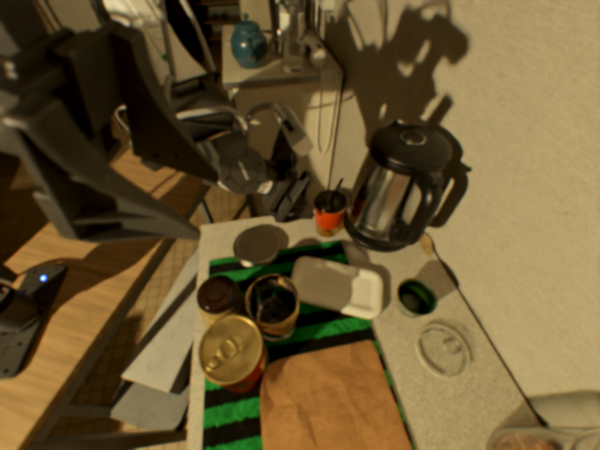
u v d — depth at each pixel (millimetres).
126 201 154
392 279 500
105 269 515
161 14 259
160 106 192
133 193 156
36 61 126
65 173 133
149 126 205
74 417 972
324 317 451
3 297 380
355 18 764
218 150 278
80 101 150
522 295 367
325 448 341
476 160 412
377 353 414
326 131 1055
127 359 1095
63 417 972
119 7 328
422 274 507
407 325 446
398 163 385
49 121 110
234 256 530
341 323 444
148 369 851
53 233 573
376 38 662
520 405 374
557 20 282
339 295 465
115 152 215
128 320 1198
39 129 106
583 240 287
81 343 428
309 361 406
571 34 271
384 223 471
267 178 381
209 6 3472
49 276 495
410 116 567
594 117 263
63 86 144
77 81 141
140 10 328
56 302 473
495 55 356
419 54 509
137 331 1168
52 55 131
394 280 499
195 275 1067
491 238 405
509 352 402
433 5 455
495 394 382
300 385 386
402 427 354
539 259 337
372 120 749
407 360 411
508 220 372
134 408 867
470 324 446
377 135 424
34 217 1600
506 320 399
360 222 504
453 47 425
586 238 284
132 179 685
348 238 562
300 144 327
